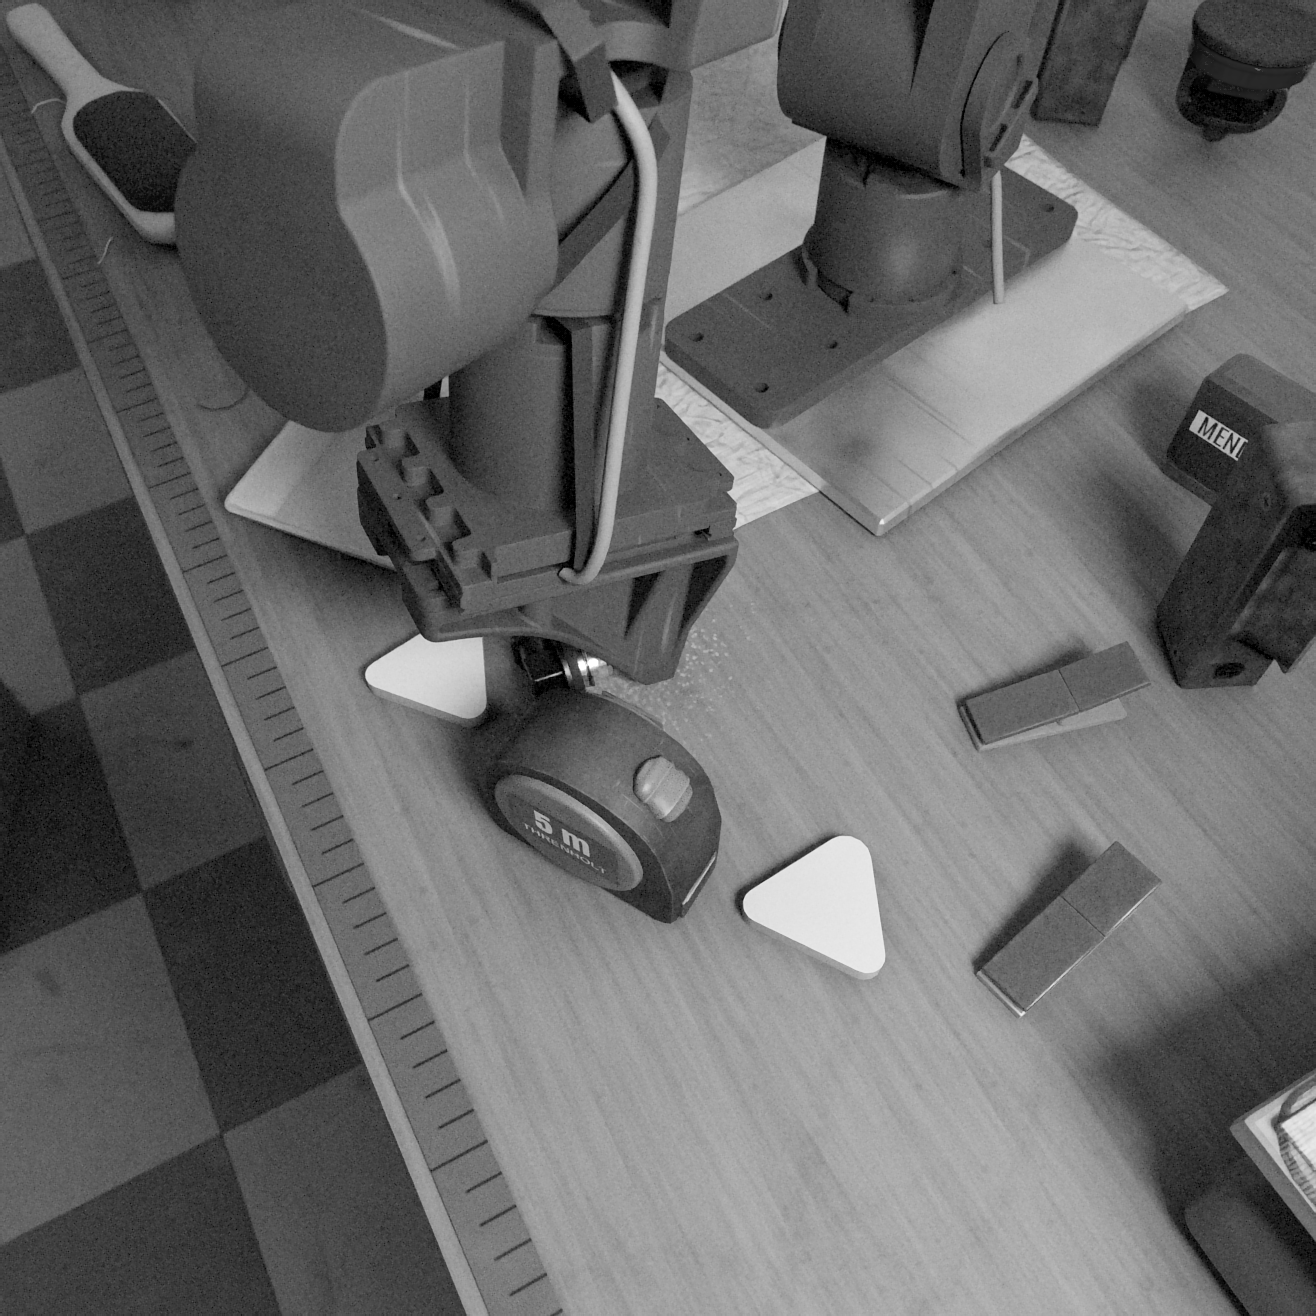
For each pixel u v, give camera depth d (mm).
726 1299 320
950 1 370
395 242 210
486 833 396
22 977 1302
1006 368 496
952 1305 318
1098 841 391
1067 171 584
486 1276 323
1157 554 455
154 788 1427
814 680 427
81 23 676
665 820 334
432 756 413
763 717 419
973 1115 345
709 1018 361
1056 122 607
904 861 388
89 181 595
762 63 640
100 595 1586
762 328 497
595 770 333
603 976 369
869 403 486
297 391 238
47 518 1662
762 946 373
